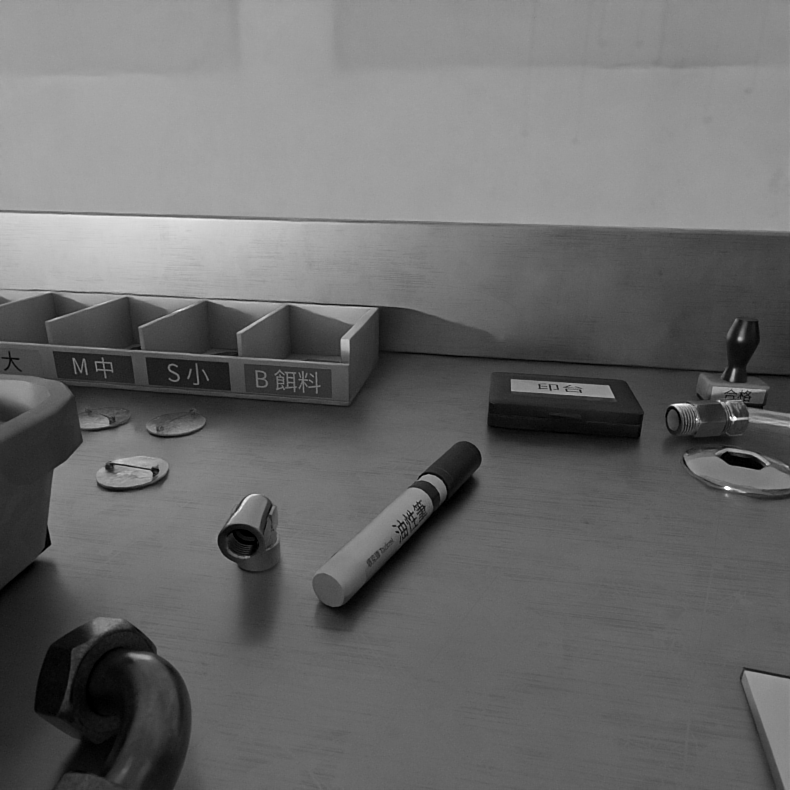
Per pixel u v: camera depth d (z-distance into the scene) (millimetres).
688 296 518
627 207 524
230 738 184
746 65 475
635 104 497
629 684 206
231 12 525
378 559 252
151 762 146
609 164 515
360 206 562
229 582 254
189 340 528
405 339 574
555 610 240
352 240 550
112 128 576
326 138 547
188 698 166
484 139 525
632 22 478
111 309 544
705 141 498
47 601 241
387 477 343
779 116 483
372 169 549
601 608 242
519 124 516
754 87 479
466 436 398
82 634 181
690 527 299
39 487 245
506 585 255
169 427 400
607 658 217
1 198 620
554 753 181
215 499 318
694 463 353
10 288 627
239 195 578
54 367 477
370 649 219
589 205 529
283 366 443
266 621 232
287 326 543
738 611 241
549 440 394
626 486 337
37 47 562
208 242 574
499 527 296
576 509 313
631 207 524
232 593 247
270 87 540
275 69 534
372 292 563
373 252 551
